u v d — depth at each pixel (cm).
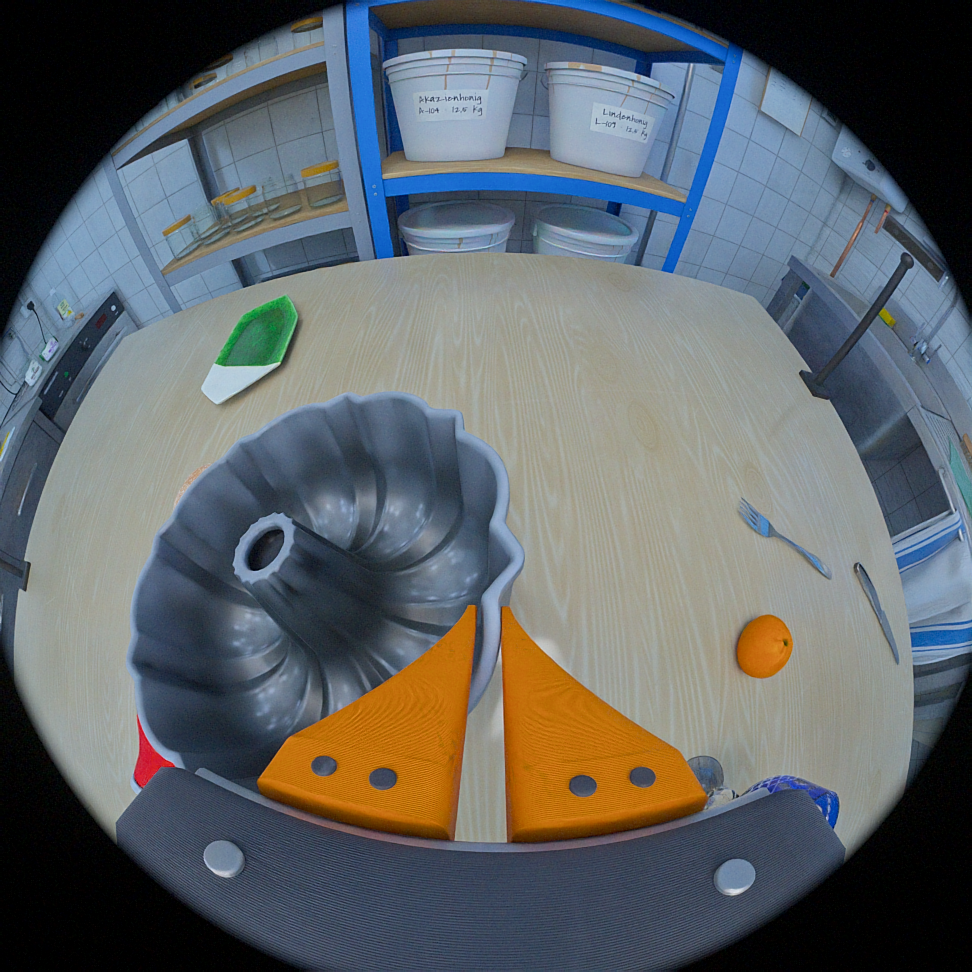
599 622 26.4
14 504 28.5
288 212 51.1
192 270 48.6
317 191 59.2
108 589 23.8
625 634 26.0
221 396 34.9
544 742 5.1
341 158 38.8
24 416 31.0
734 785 18.6
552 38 29.6
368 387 37.3
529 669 7.9
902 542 35.1
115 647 20.9
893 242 36.0
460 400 36.6
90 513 28.0
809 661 23.5
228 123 36.1
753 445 35.8
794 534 30.3
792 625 25.5
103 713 16.5
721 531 30.4
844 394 56.5
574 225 67.2
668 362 41.6
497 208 70.8
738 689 23.1
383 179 43.9
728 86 19.5
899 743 14.3
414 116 37.8
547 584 27.9
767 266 94.0
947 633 18.2
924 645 23.7
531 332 42.6
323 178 65.3
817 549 29.4
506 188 48.6
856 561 28.5
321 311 45.1
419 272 50.2
